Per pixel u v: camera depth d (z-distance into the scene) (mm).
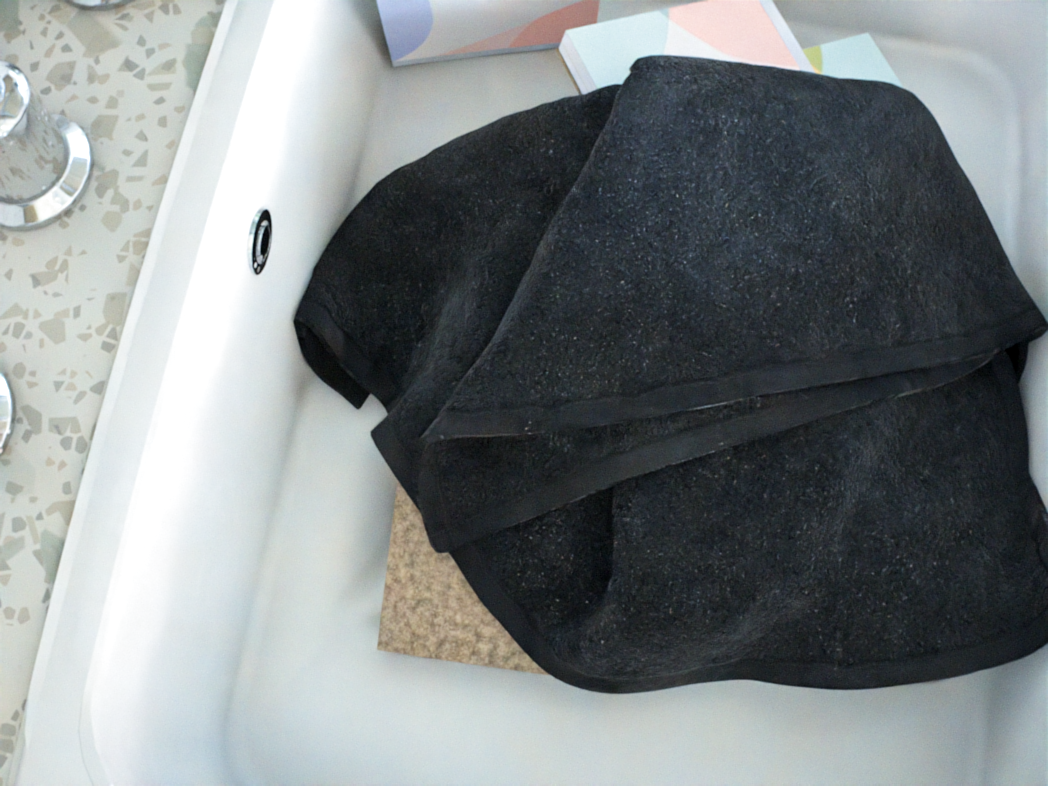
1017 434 527
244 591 536
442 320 559
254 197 485
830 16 622
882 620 489
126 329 445
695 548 484
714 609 483
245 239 482
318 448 574
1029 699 481
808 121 502
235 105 472
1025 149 594
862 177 509
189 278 450
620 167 483
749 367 485
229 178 463
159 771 444
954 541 498
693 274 488
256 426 524
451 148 549
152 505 431
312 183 550
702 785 520
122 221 463
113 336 449
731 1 560
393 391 573
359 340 571
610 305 492
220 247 459
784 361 487
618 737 528
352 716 536
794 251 495
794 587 483
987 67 618
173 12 492
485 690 537
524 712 533
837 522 487
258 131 478
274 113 492
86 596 416
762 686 532
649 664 498
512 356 495
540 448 516
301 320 549
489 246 544
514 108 623
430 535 511
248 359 504
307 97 526
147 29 490
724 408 488
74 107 480
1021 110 606
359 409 578
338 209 593
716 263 489
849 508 490
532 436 516
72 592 416
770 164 495
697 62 495
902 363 507
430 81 630
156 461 432
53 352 448
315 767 530
